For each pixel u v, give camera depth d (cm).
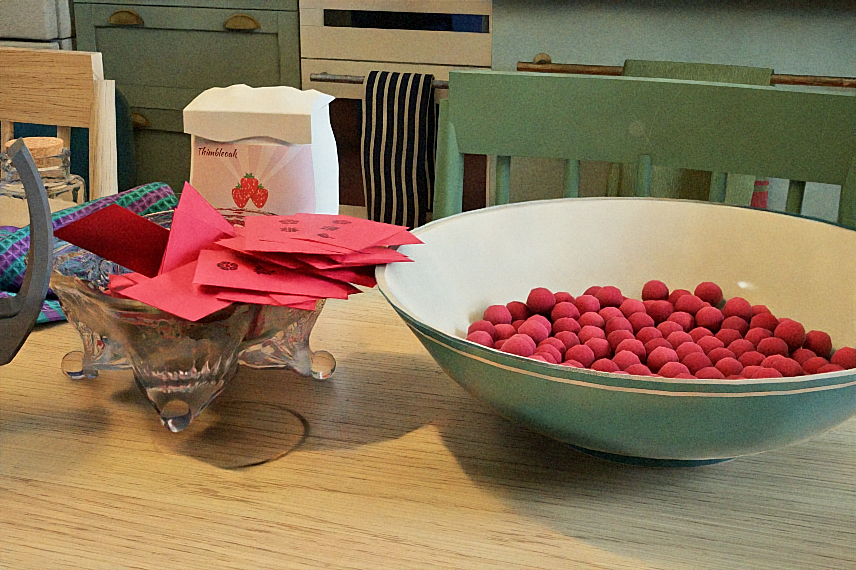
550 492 59.4
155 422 67.0
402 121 319.4
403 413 68.1
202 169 82.3
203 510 57.7
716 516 57.2
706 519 56.9
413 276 68.2
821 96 103.1
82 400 69.7
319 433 65.6
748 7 193.4
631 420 53.6
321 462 62.4
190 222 65.7
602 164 208.5
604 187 209.6
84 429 66.1
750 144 107.0
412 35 319.8
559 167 211.0
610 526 56.3
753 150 107.0
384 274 64.3
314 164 81.4
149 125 354.0
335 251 63.4
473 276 73.0
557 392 53.6
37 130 303.5
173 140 354.1
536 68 201.0
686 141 109.5
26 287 64.5
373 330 80.4
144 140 357.2
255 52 337.6
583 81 111.1
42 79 127.8
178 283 63.0
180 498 58.8
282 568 52.9
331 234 66.5
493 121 114.5
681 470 61.6
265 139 80.7
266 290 62.0
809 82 188.2
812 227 73.6
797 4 190.9
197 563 53.3
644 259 77.0
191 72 345.6
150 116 353.2
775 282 73.5
